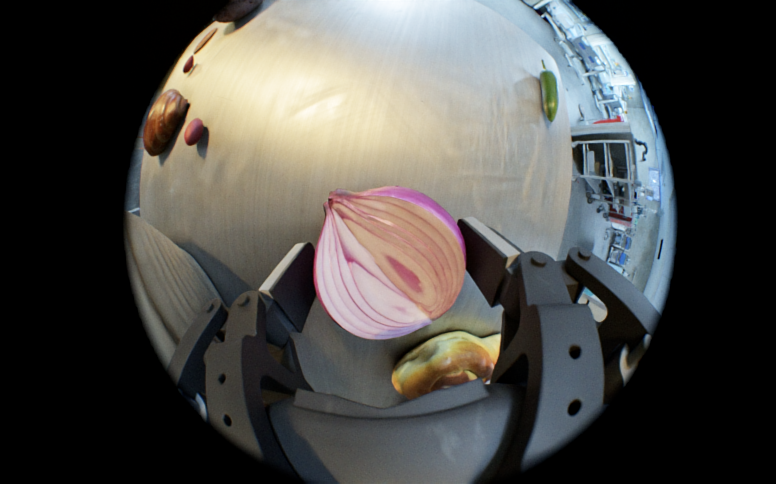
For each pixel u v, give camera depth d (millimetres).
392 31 80
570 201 1359
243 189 86
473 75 101
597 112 1417
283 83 76
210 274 87
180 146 51
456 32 87
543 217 143
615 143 614
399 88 95
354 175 102
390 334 65
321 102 87
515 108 113
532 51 102
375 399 159
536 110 118
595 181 1187
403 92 96
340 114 92
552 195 142
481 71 101
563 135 133
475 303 144
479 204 123
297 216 99
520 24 763
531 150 125
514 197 129
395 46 85
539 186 134
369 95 92
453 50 92
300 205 98
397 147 103
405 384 107
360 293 63
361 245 71
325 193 100
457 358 111
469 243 67
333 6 58
